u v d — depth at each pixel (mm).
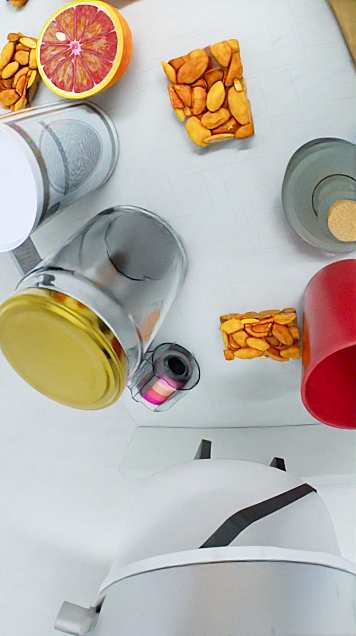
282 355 302
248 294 295
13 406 651
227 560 61
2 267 959
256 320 284
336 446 327
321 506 101
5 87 228
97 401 202
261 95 199
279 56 178
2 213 190
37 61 190
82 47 173
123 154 253
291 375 333
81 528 379
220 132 212
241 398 372
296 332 291
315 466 319
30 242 879
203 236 276
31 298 170
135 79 214
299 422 369
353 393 240
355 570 60
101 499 411
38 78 222
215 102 195
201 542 77
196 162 242
